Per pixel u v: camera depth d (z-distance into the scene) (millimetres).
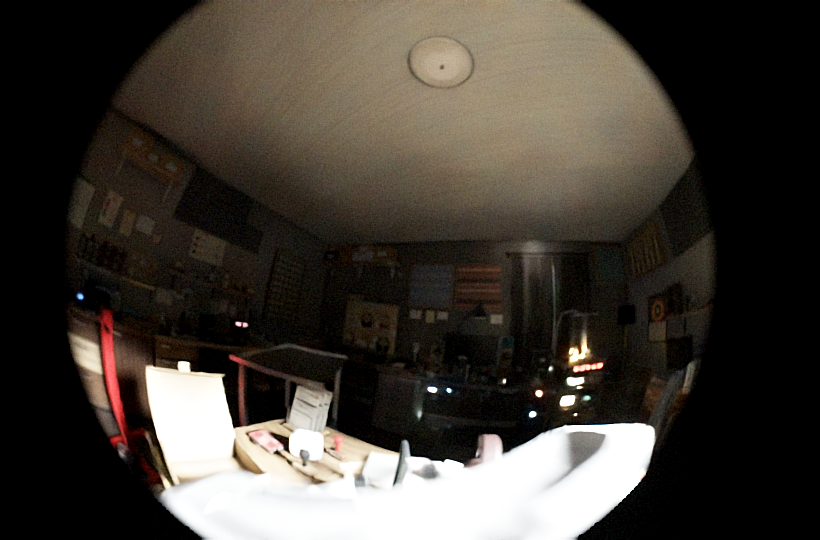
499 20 320
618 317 1410
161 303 1111
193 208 1416
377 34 530
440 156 1369
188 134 955
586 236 1870
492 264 2422
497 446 240
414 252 2983
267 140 1261
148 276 927
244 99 830
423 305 2654
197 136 1020
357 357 2577
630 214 1121
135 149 530
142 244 912
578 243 2013
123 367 384
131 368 456
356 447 467
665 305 658
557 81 506
